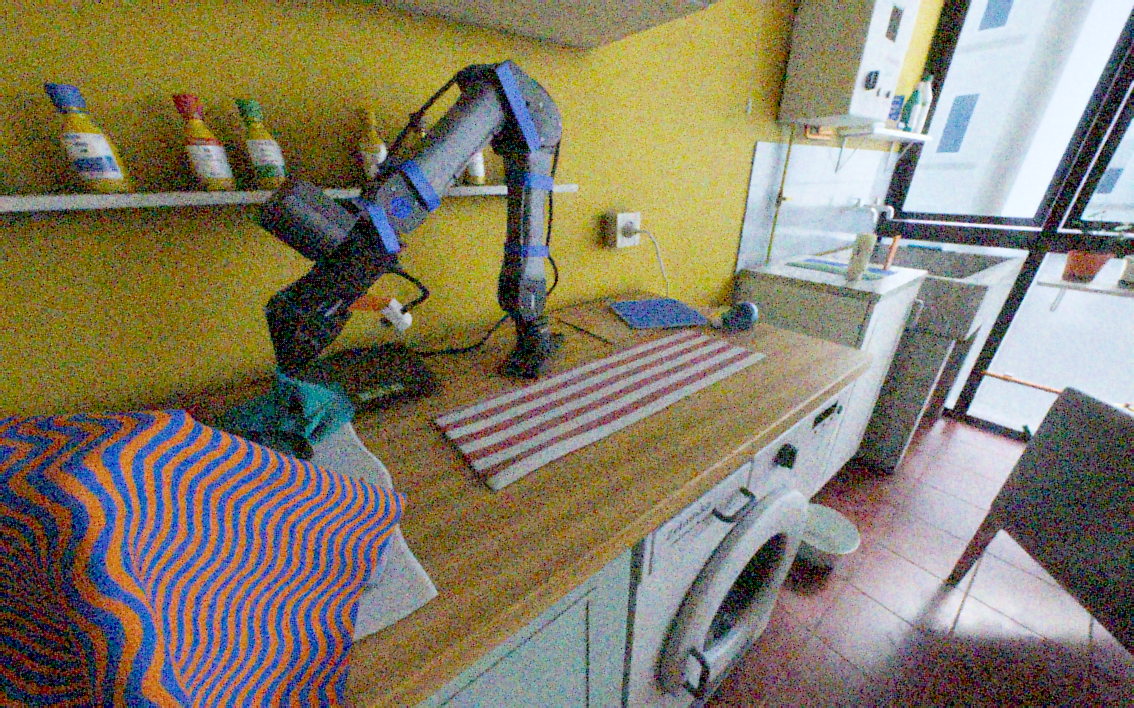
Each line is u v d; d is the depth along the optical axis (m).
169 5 0.479
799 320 1.363
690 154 1.116
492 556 0.354
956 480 1.722
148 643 0.160
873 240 1.224
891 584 1.288
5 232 0.463
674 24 0.934
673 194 1.129
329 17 0.569
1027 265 1.806
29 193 0.464
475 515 0.396
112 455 0.182
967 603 1.230
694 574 0.616
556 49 0.784
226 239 0.582
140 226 0.526
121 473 0.183
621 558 0.439
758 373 0.675
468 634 0.294
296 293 0.459
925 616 1.195
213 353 0.618
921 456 1.868
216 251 0.580
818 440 0.798
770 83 1.225
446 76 0.684
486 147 0.766
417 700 0.278
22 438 0.188
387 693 0.261
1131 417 0.866
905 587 1.279
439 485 0.435
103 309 0.531
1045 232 1.734
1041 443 1.042
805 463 0.797
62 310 0.509
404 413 0.567
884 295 1.175
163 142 0.513
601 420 0.544
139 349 0.565
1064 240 1.699
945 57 1.837
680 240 1.217
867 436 1.792
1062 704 0.995
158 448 0.201
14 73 0.431
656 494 0.421
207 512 0.225
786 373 0.674
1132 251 1.574
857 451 1.845
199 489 0.221
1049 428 1.024
